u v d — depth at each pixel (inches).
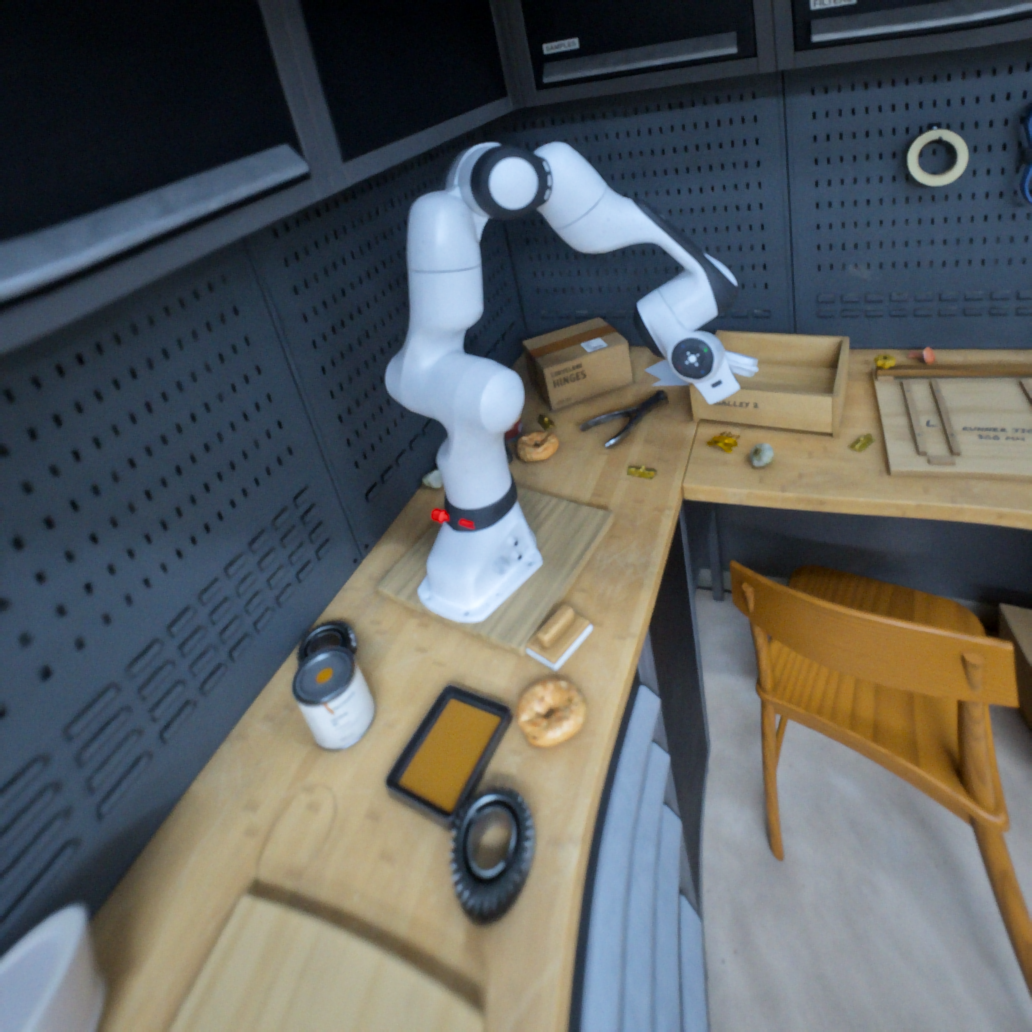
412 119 41.27
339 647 35.84
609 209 40.00
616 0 49.36
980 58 48.64
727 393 46.58
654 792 39.59
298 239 42.45
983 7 40.59
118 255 23.52
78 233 21.57
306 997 27.05
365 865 29.46
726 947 54.60
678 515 50.28
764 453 48.36
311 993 27.06
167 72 25.49
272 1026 27.00
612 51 50.99
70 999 27.66
